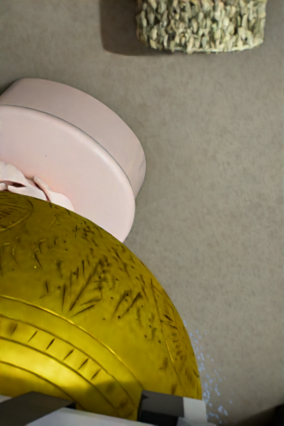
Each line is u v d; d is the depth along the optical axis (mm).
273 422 665
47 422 196
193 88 598
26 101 572
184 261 637
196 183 618
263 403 663
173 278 643
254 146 604
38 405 193
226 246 629
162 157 616
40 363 261
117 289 279
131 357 273
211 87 596
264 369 654
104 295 275
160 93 602
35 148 557
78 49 601
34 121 554
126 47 596
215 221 625
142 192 626
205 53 590
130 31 592
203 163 613
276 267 628
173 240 634
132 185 581
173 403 249
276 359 650
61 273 272
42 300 266
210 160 612
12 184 561
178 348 289
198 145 610
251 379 658
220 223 624
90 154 555
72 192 561
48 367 261
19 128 556
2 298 263
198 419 241
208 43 540
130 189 562
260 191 613
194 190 620
